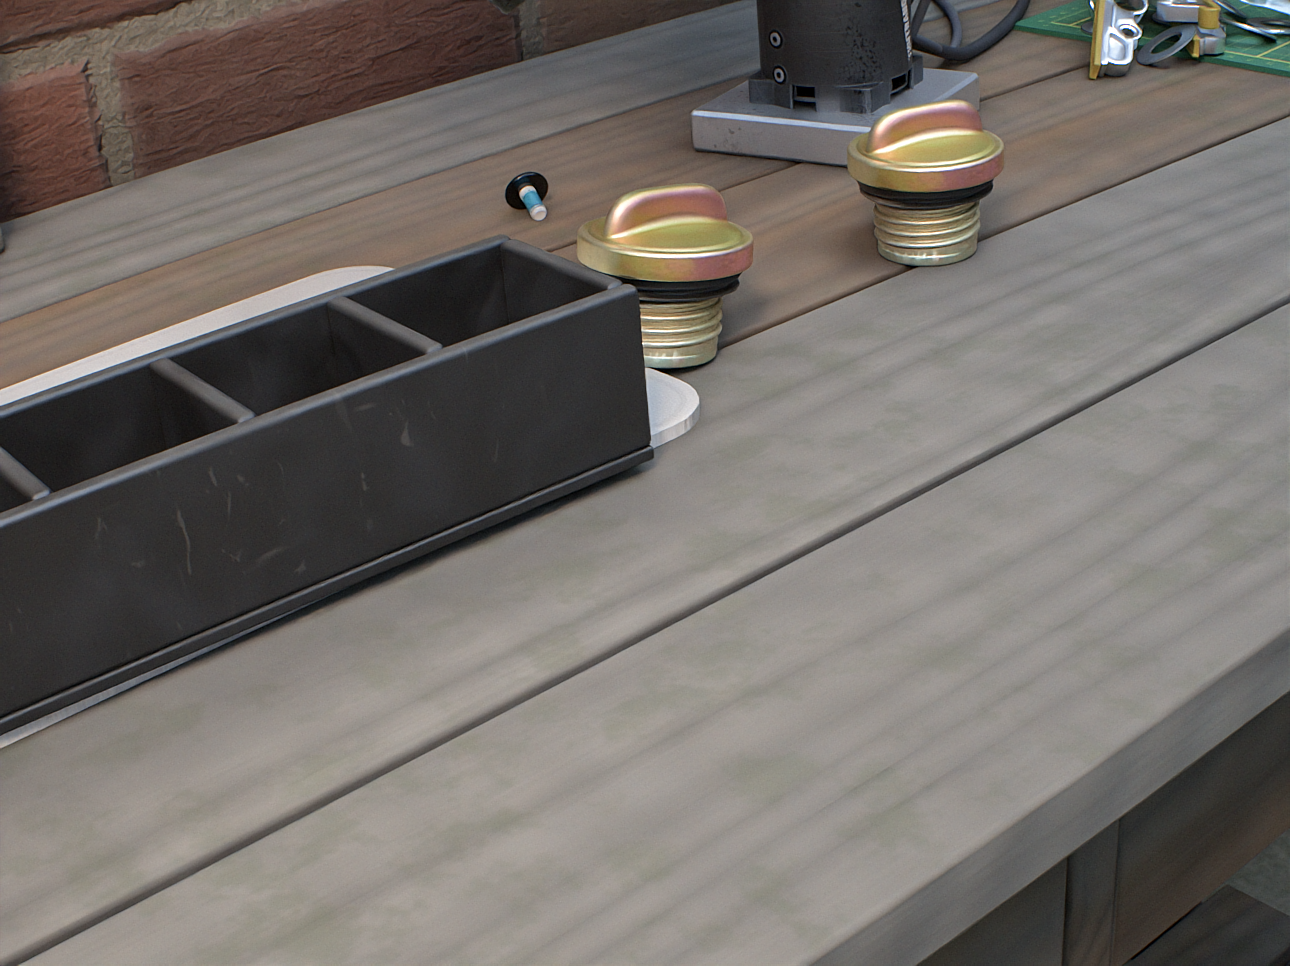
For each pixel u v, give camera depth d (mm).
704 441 539
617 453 512
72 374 604
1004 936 475
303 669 449
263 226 729
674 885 373
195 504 435
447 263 525
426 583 480
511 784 405
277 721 431
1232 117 774
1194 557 468
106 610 430
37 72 767
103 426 476
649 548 489
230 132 840
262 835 399
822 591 465
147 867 387
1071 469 511
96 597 427
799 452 530
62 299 680
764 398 561
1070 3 940
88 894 380
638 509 507
